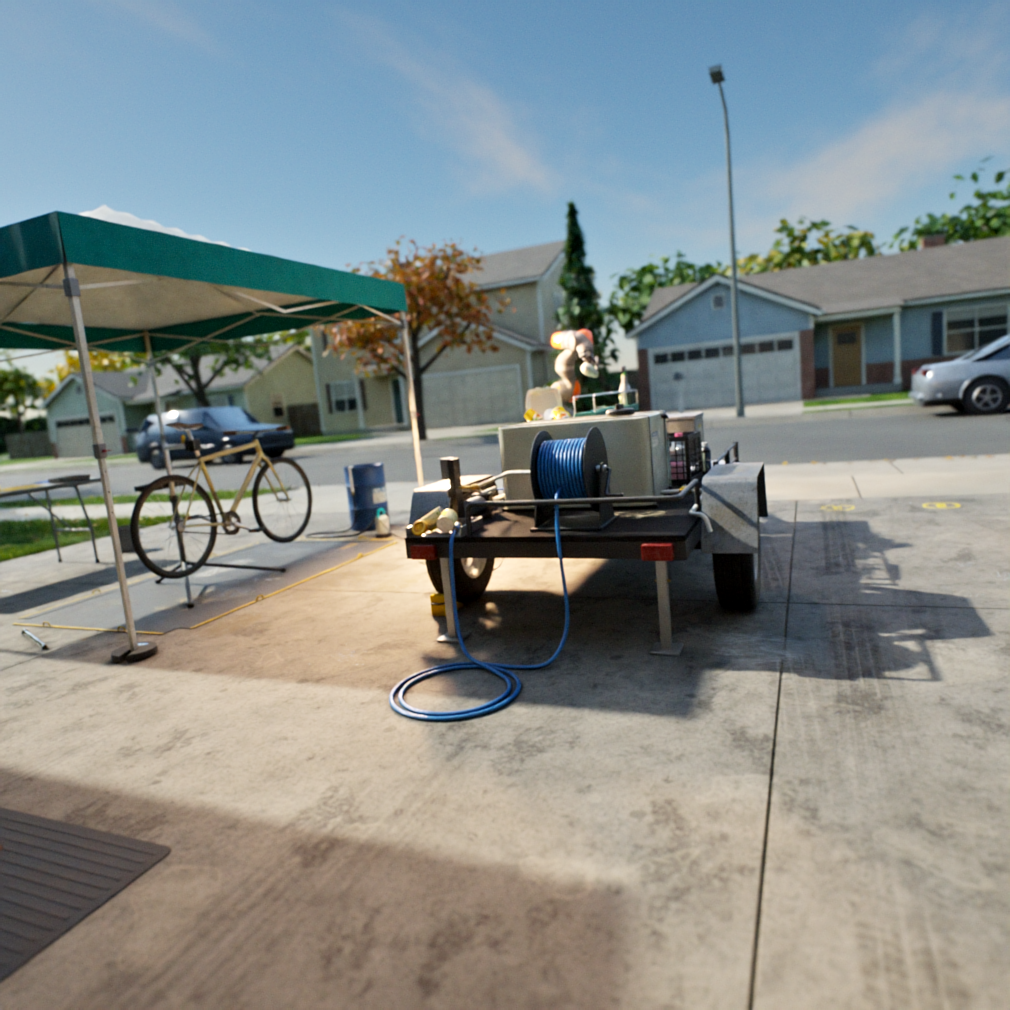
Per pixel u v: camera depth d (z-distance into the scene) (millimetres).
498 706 2547
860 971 1305
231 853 1847
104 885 1758
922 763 1955
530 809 1916
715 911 1486
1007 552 3914
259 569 5140
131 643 3537
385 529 6178
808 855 1629
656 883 1586
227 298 6285
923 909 1437
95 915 1658
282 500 5634
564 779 2048
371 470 6564
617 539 2823
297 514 8229
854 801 1814
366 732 2469
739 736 2197
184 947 1529
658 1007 1270
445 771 2156
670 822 1801
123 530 6668
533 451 3025
